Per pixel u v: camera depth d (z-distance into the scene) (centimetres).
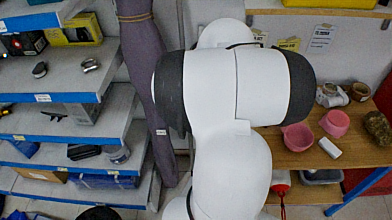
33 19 54.8
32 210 159.2
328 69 112.0
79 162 125.3
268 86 26.0
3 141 137.8
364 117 96.4
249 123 27.4
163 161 136.6
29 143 125.4
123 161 121.9
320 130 99.2
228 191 25.2
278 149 94.6
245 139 26.4
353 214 143.6
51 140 100.4
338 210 146.7
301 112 27.3
